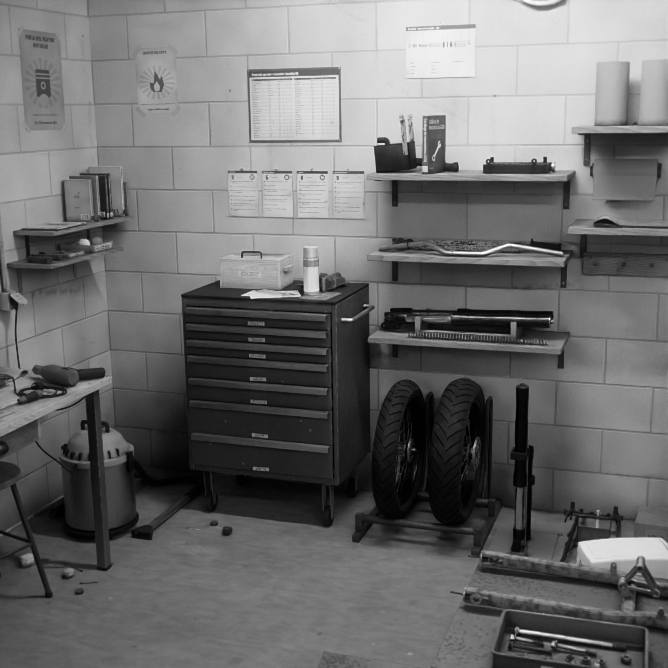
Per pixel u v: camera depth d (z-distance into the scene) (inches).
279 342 164.39
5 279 165.06
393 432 157.70
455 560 157.50
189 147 183.86
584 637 91.56
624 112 151.92
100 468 152.47
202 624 139.10
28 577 154.09
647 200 155.09
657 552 118.82
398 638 134.58
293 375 164.81
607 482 171.52
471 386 160.87
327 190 176.72
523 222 166.93
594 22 156.84
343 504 180.58
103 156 190.05
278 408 166.22
